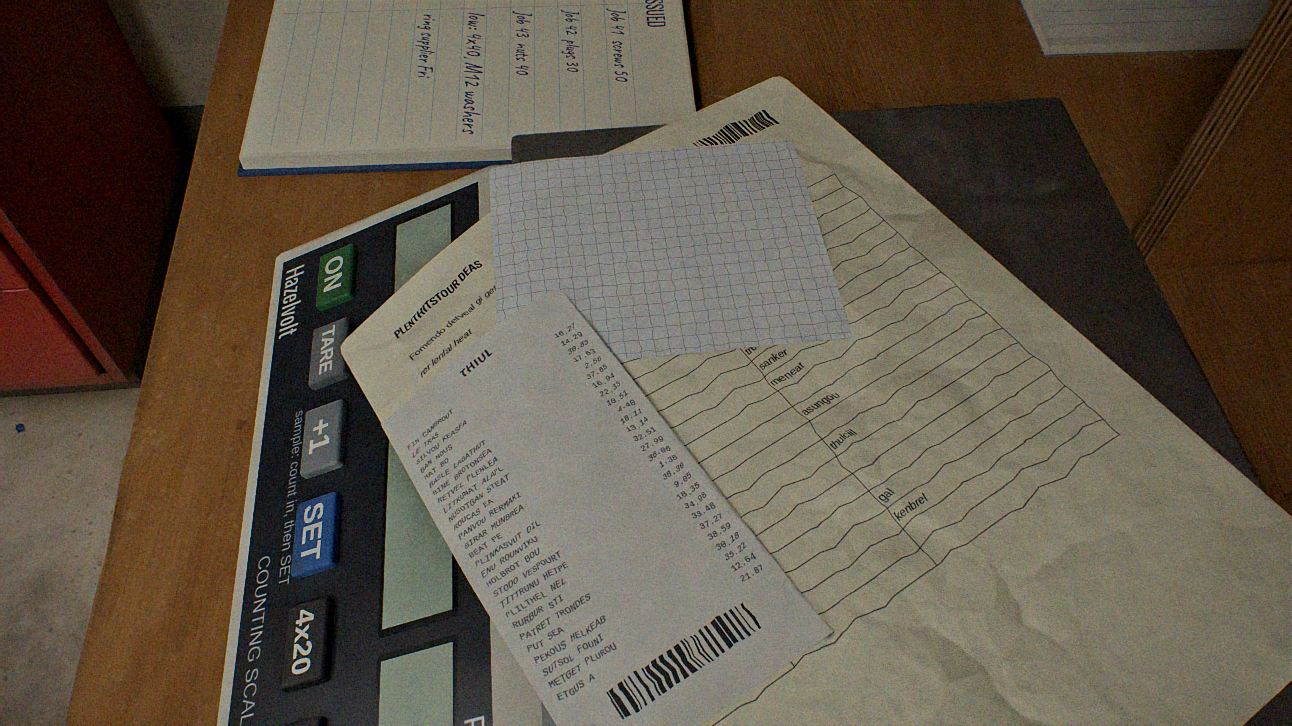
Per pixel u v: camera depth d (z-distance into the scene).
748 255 0.361
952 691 0.273
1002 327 0.344
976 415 0.324
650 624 0.282
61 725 1.239
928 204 0.377
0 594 1.335
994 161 0.392
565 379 0.328
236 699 0.328
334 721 0.309
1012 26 0.604
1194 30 0.591
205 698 0.371
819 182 0.383
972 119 0.406
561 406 0.323
